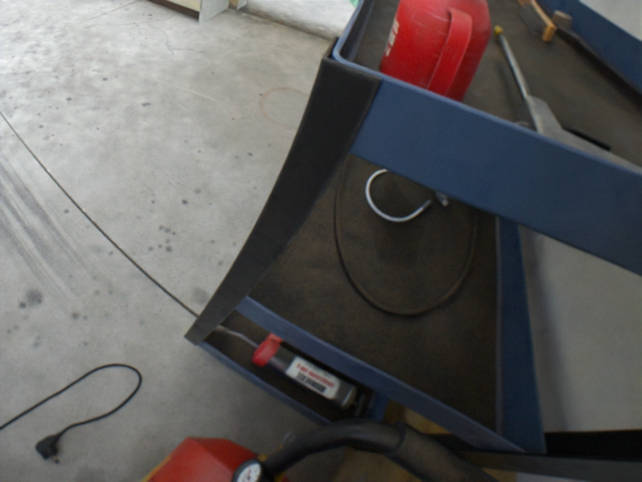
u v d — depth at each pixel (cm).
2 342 45.4
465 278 18.1
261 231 21.0
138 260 70.2
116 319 54.1
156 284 63.4
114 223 81.9
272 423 24.1
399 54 18.0
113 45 184.4
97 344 47.6
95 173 100.4
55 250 72.7
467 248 22.0
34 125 122.6
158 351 45.6
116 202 89.2
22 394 33.5
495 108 13.7
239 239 73.4
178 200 88.9
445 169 10.1
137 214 84.8
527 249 15.2
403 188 37.5
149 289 61.8
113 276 65.7
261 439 21.4
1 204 86.3
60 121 125.3
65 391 35.5
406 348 14.3
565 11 21.9
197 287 61.3
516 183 6.6
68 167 102.7
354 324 20.3
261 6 231.7
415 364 12.0
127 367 41.7
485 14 12.9
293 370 27.6
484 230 22.8
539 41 19.8
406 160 12.0
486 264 17.9
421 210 31.8
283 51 169.9
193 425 27.2
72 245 74.6
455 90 14.3
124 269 67.7
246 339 37.1
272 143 107.8
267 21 207.2
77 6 240.2
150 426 27.8
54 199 89.8
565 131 7.0
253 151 105.4
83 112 130.7
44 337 48.4
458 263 20.8
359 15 21.7
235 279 25.0
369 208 36.4
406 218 31.7
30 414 29.1
